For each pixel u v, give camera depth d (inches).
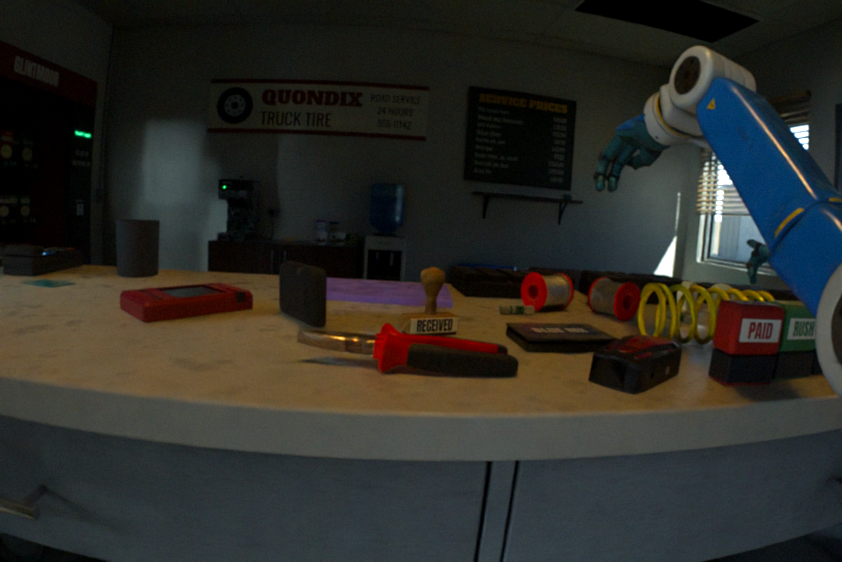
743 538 15.69
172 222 145.32
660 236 158.26
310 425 12.71
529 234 154.61
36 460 13.06
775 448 15.14
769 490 15.43
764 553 31.23
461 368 15.88
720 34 110.83
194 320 20.99
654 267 159.66
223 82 139.31
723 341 15.87
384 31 142.05
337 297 28.33
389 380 15.34
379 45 142.60
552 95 148.76
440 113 147.11
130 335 17.59
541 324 22.13
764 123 12.65
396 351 15.83
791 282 10.91
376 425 12.85
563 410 13.44
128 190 142.58
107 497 13.42
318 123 143.62
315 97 142.39
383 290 30.73
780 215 11.42
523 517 14.53
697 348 21.17
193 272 35.80
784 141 12.04
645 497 14.84
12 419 12.80
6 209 71.87
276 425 12.64
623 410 13.50
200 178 144.15
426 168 149.24
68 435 13.03
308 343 16.32
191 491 13.57
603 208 155.28
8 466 13.01
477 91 146.39
